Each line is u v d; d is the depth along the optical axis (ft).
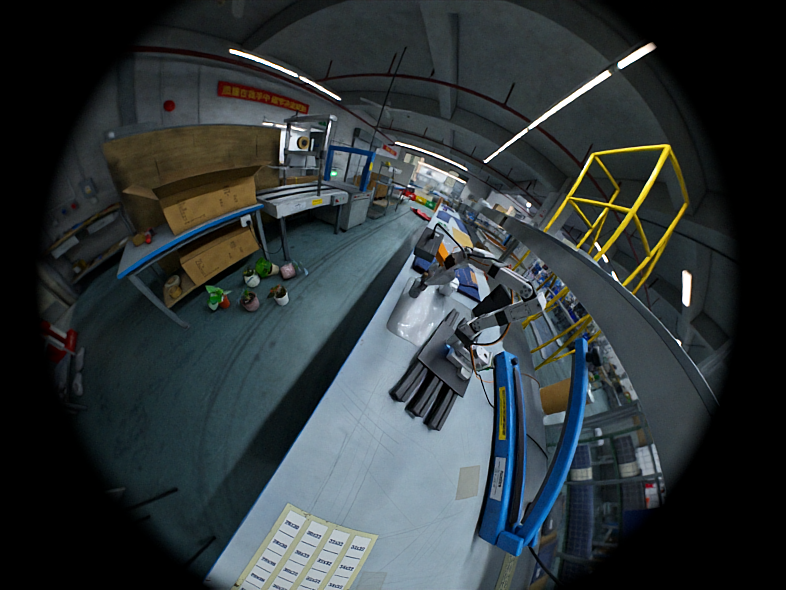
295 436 1.500
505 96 2.732
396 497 0.293
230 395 1.407
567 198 1.657
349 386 0.771
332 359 2.967
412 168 13.875
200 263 1.817
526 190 10.902
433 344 1.071
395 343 1.113
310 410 1.990
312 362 2.739
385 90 6.230
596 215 4.487
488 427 0.689
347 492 0.279
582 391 0.288
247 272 3.224
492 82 2.308
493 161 12.464
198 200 1.233
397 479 0.385
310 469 0.328
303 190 4.468
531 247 1.623
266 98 3.423
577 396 0.301
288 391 2.081
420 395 0.790
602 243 4.978
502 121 4.857
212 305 2.025
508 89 2.197
